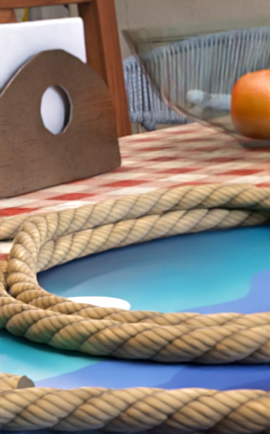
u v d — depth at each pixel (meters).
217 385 0.313
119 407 0.279
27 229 0.461
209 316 0.343
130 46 3.571
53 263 0.480
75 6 3.752
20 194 0.717
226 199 0.524
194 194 0.523
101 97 0.773
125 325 0.341
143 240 0.520
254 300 0.400
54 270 0.480
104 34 1.582
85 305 0.370
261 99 0.816
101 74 1.595
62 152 0.745
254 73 0.842
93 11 1.582
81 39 0.764
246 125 0.830
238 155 0.808
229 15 3.299
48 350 0.363
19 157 0.714
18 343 0.374
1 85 0.708
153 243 0.517
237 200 0.523
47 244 0.480
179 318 0.346
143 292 0.427
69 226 0.494
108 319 0.359
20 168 0.715
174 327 0.334
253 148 0.839
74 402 0.283
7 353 0.364
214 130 0.990
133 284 0.441
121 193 0.685
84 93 0.759
